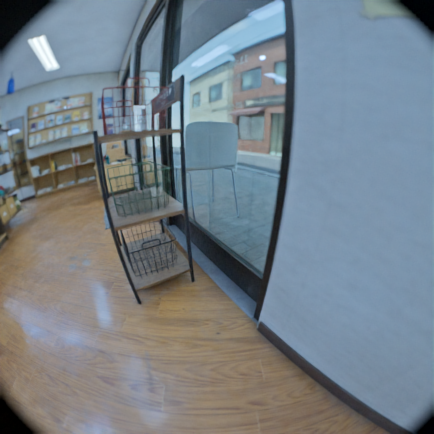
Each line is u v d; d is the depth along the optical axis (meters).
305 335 0.453
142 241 1.064
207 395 0.413
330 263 0.351
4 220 1.063
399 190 0.201
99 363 0.444
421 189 0.167
